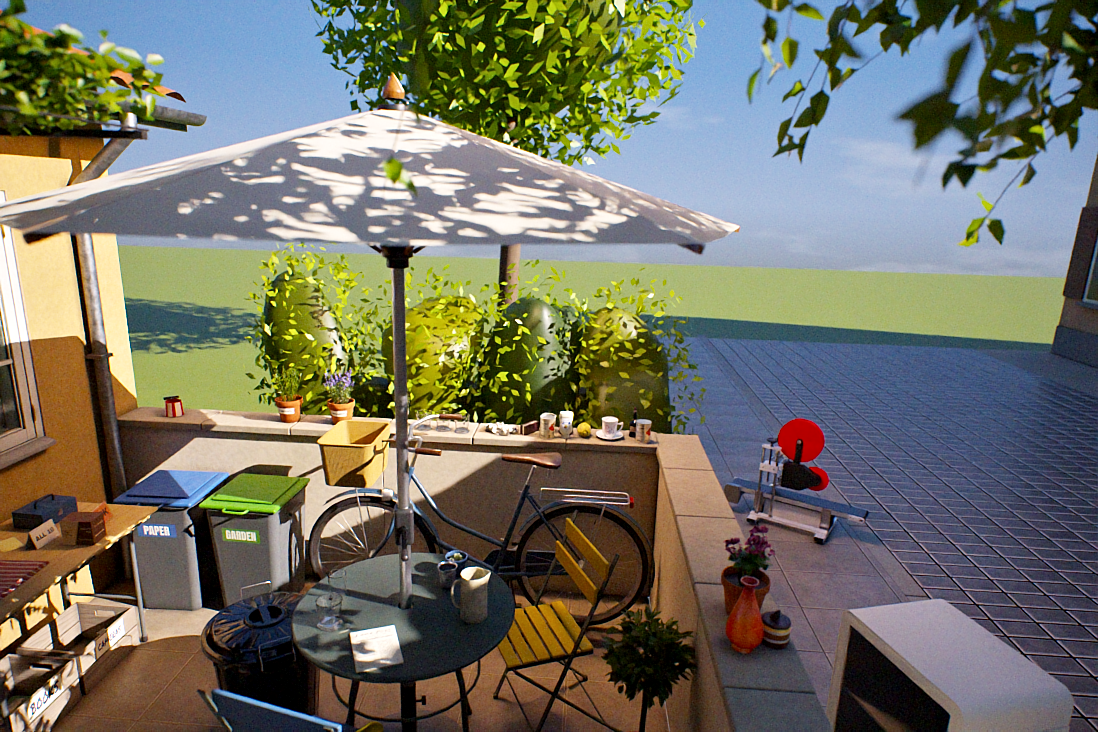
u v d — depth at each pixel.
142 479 3.972
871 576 4.236
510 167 1.660
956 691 1.944
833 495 5.408
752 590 1.971
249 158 1.539
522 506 3.487
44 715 2.809
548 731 2.927
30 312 3.255
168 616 3.632
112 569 3.917
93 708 2.977
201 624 3.574
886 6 1.590
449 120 8.811
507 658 2.680
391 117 1.975
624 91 8.870
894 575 4.255
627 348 4.974
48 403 3.390
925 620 2.276
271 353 5.095
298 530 3.776
